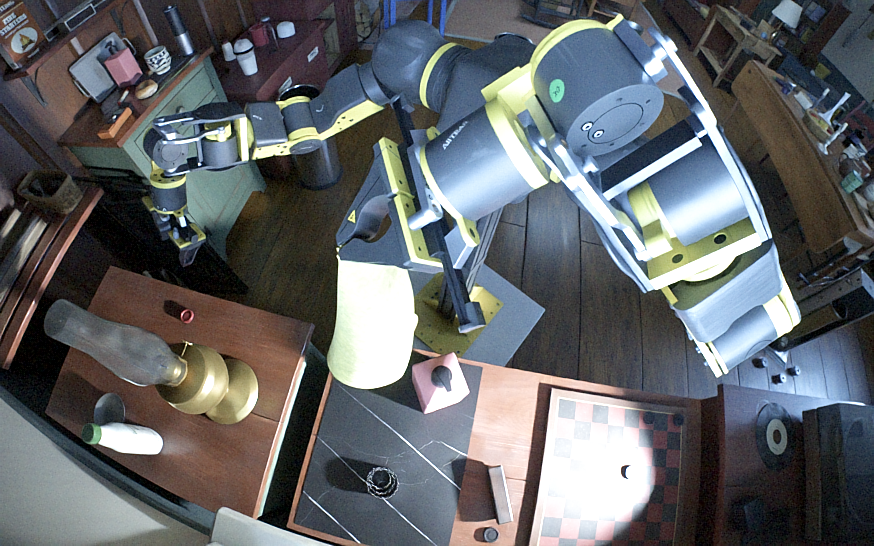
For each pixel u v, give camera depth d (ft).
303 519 1.825
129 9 2.964
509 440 2.113
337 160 5.769
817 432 1.720
